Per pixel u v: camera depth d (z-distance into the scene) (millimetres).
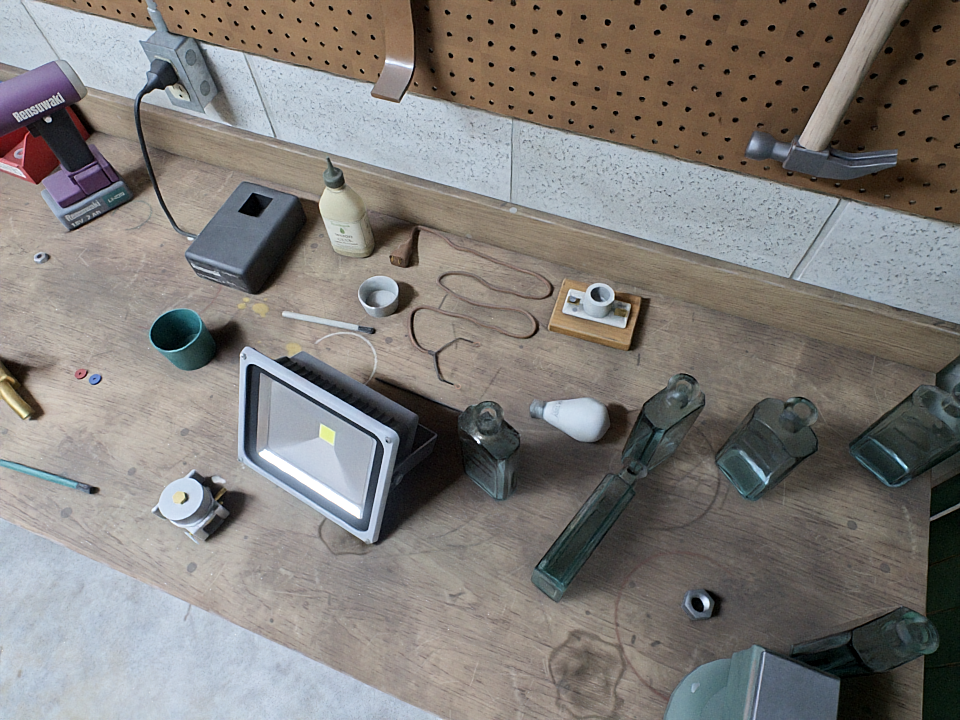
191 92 932
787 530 775
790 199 758
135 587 1629
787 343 908
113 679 1523
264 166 1062
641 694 689
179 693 1505
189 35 871
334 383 770
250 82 939
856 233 763
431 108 851
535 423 854
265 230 958
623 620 727
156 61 891
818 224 773
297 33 797
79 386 897
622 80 683
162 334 895
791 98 631
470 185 946
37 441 856
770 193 761
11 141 1136
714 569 753
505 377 890
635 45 646
